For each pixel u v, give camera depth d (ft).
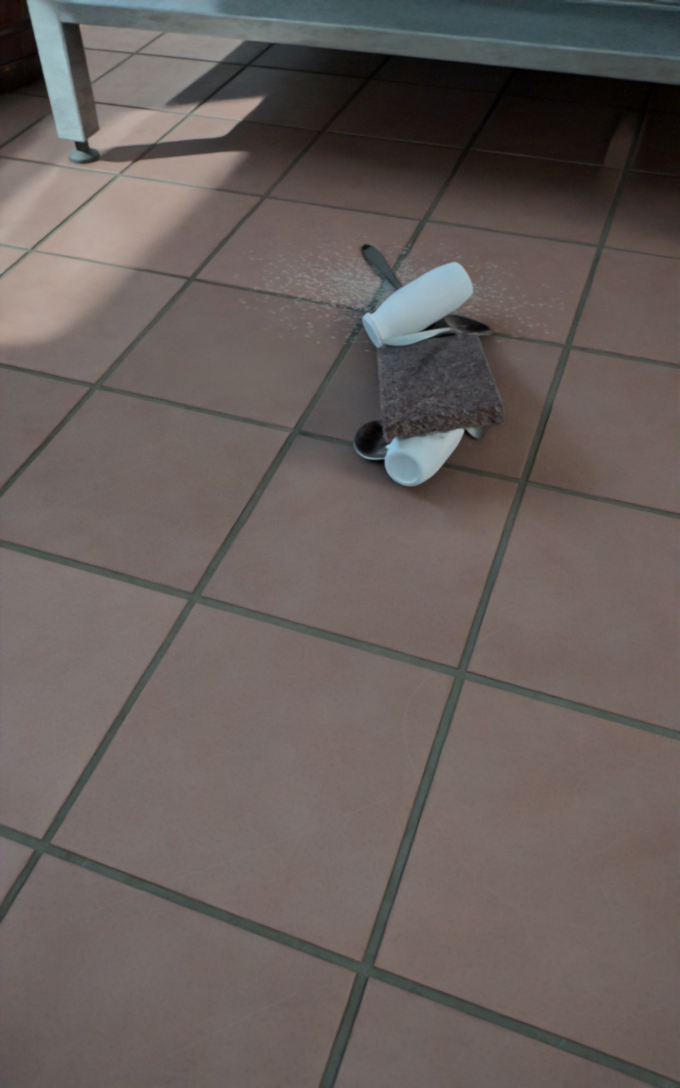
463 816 1.770
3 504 2.421
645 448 2.505
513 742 1.880
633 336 2.877
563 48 2.910
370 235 3.378
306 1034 1.510
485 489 2.409
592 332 2.899
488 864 1.702
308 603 2.153
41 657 2.066
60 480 2.481
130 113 4.248
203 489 2.440
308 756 1.870
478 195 3.574
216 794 1.817
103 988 1.569
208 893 1.680
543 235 3.340
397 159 3.821
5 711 1.969
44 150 3.987
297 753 1.876
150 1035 1.515
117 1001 1.554
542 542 2.269
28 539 2.328
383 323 2.792
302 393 2.723
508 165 3.752
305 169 3.779
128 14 3.347
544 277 3.138
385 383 2.517
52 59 3.577
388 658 2.036
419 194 3.594
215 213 3.533
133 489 2.448
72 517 2.379
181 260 3.289
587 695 1.954
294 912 1.651
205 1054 1.493
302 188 3.659
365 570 2.221
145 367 2.837
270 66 4.622
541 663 2.015
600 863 1.698
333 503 2.389
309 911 1.652
